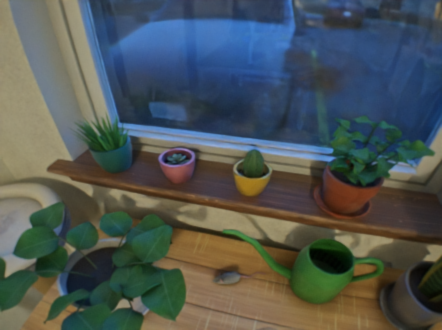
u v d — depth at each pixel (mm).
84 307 348
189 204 596
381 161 345
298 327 430
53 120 521
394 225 430
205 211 598
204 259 551
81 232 426
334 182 412
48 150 598
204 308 463
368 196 402
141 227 414
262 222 571
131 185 531
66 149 576
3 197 589
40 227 401
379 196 492
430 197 486
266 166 485
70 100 554
